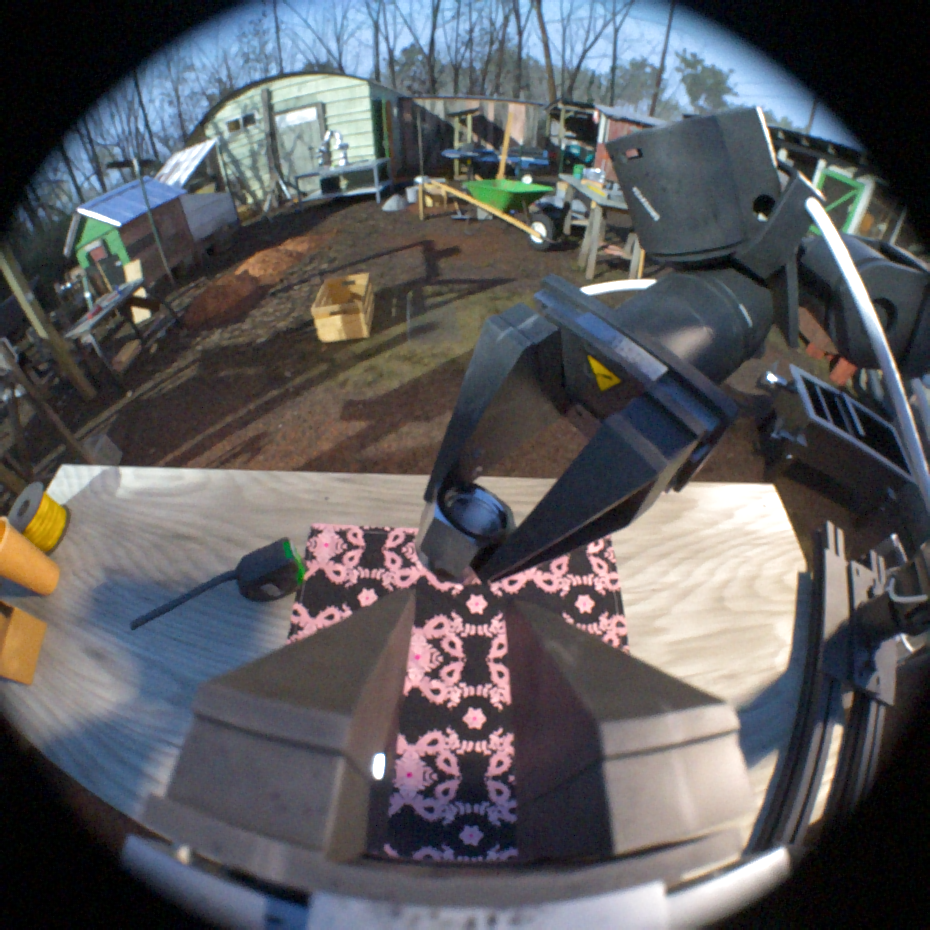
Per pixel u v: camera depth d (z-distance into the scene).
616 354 0.118
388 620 0.089
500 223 3.989
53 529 0.390
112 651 0.314
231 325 2.437
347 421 1.744
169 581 0.385
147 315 2.807
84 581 0.367
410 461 1.589
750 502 0.460
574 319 0.136
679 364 0.110
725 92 31.469
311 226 4.272
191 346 2.324
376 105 4.755
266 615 0.370
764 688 0.297
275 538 0.431
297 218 4.695
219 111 3.984
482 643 0.358
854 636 0.266
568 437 1.678
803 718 0.252
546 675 0.071
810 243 0.114
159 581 0.383
